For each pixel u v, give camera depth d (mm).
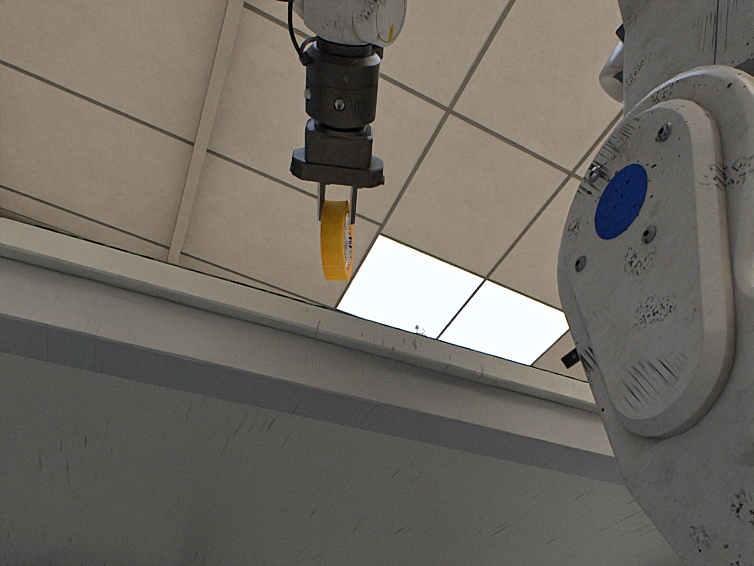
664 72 336
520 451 588
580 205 292
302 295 6689
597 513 846
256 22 4487
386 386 522
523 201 5609
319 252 6194
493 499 801
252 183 5582
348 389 505
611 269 264
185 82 4865
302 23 4479
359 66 767
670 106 251
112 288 454
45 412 607
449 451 686
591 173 286
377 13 716
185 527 874
